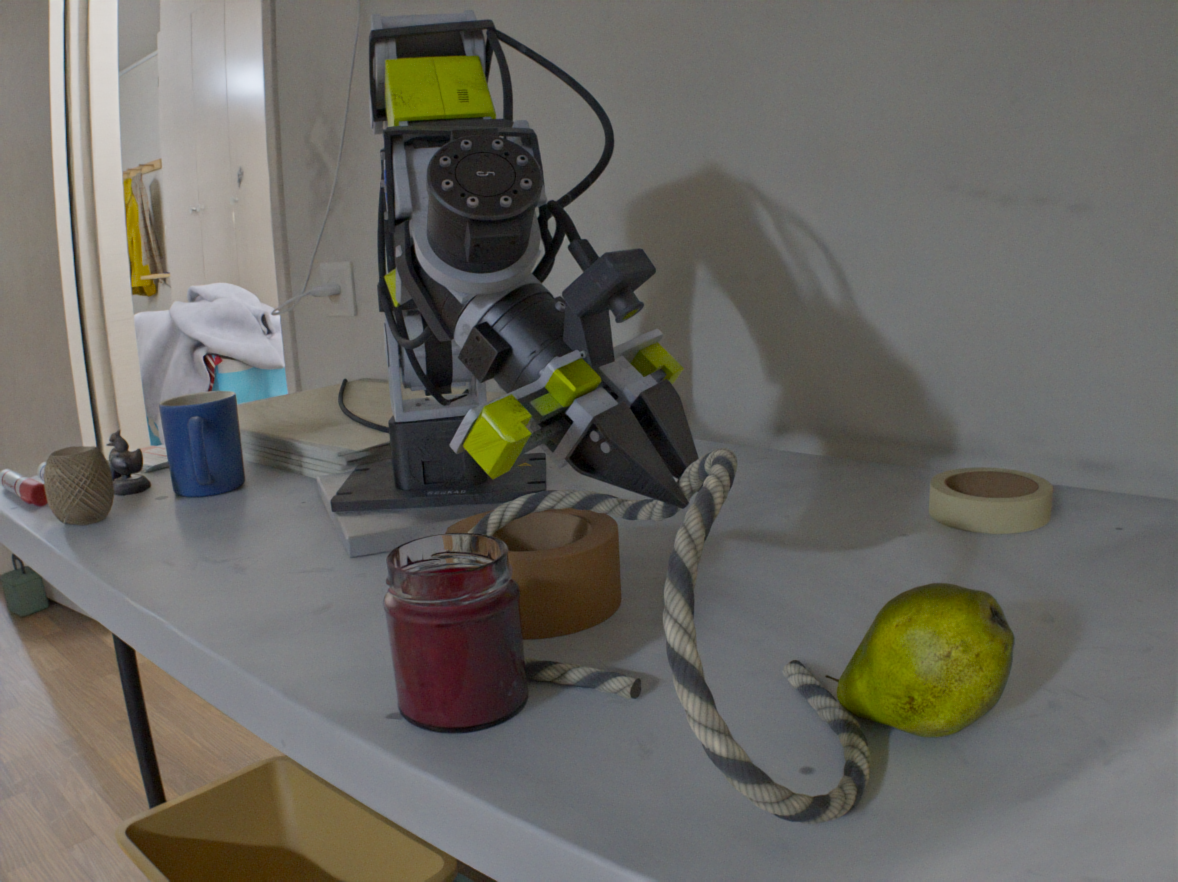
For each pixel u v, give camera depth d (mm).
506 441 424
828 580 600
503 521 542
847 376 903
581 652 520
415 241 474
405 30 609
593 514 607
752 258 944
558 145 1077
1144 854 288
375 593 621
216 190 4316
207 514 822
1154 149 660
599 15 998
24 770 1604
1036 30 702
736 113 918
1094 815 320
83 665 2108
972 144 769
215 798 1036
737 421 998
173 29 4377
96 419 2226
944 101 776
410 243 504
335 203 1378
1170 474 708
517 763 409
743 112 912
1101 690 417
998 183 762
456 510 743
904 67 792
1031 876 292
